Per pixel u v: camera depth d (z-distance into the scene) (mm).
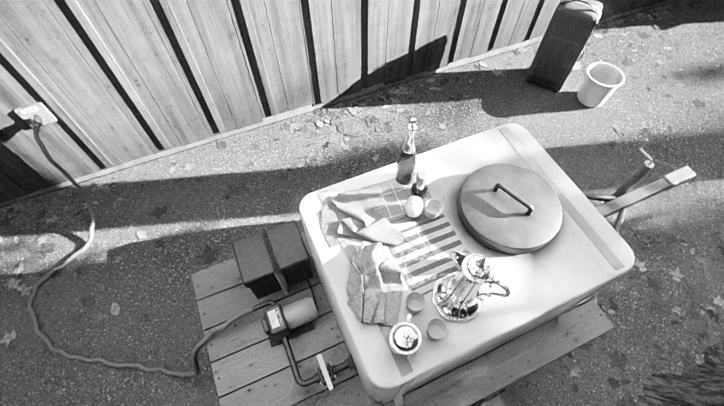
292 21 2420
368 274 1221
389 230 1357
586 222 1385
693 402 1867
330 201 1413
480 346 1208
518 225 1309
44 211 2587
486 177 1416
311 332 1698
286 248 1652
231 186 2704
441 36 3036
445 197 1439
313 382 1515
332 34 2614
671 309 2267
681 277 2372
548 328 1714
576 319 1736
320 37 2594
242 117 2859
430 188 1460
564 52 2918
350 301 1218
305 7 2382
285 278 1706
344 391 1574
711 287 2341
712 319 2238
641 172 1988
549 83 3172
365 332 1178
